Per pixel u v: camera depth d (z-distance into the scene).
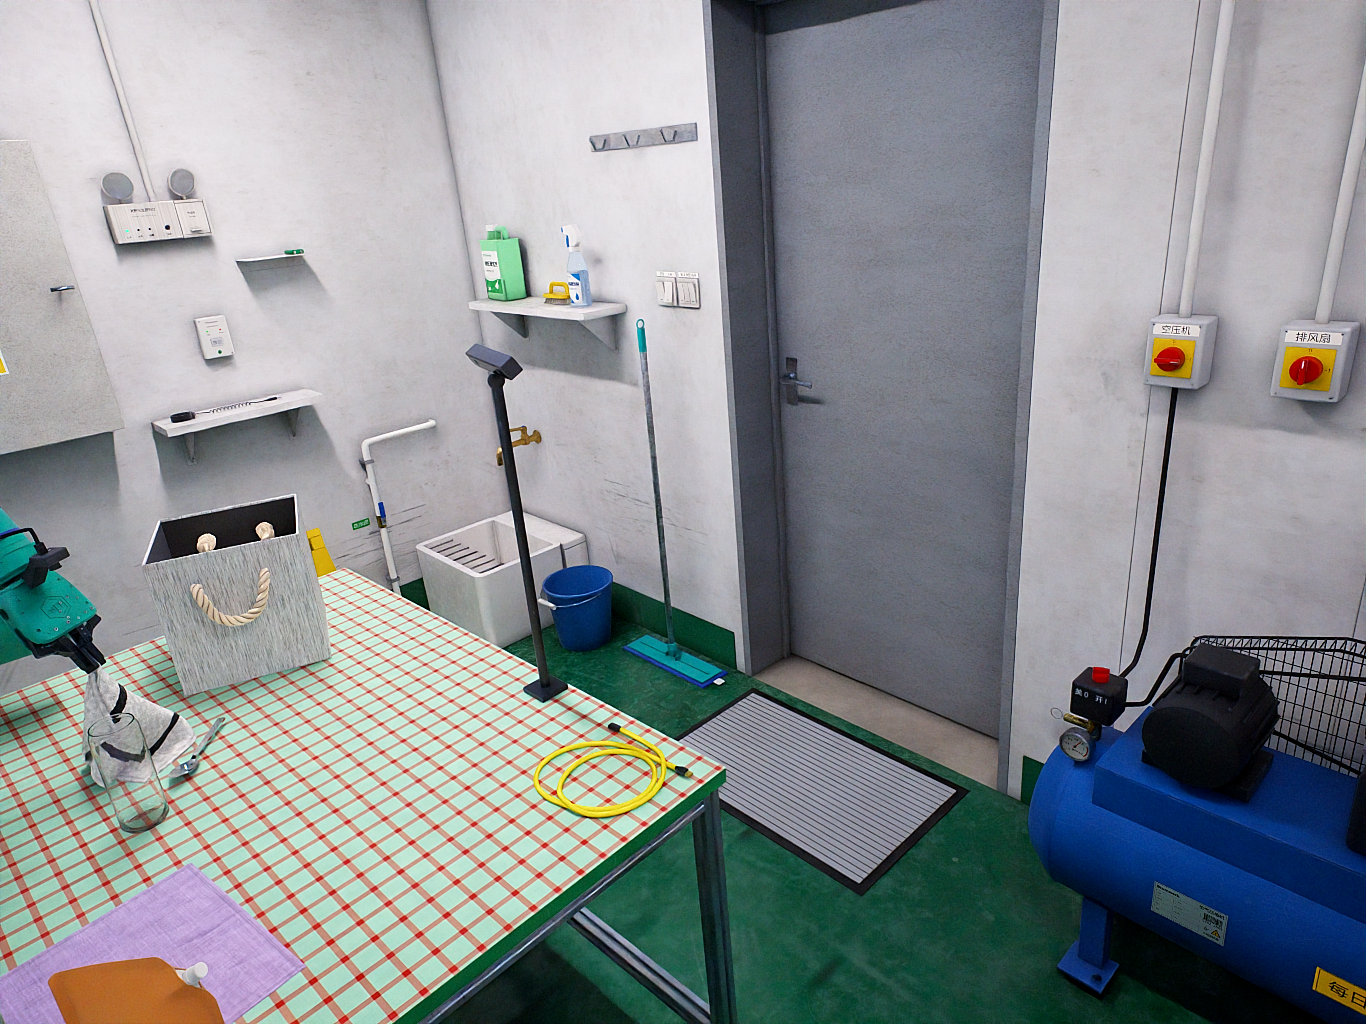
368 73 3.140
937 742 2.652
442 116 3.354
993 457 2.353
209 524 1.906
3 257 2.427
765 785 2.526
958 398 2.374
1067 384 1.947
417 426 3.494
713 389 2.760
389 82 3.196
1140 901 1.716
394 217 3.307
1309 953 1.518
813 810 2.414
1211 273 1.686
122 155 2.707
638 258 2.824
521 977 2.002
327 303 3.205
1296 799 1.617
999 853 2.228
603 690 3.062
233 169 2.914
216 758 1.538
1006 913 2.057
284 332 3.126
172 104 2.766
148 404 2.888
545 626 3.513
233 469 3.106
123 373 2.823
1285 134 1.545
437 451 3.630
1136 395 1.850
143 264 2.799
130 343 2.819
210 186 2.880
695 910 2.135
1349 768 1.648
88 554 2.864
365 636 1.908
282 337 3.124
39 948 1.180
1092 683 1.816
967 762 2.557
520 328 3.394
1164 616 1.952
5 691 2.793
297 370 3.183
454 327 3.566
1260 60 1.540
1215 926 1.618
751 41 2.449
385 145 3.231
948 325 2.329
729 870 2.244
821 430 2.753
